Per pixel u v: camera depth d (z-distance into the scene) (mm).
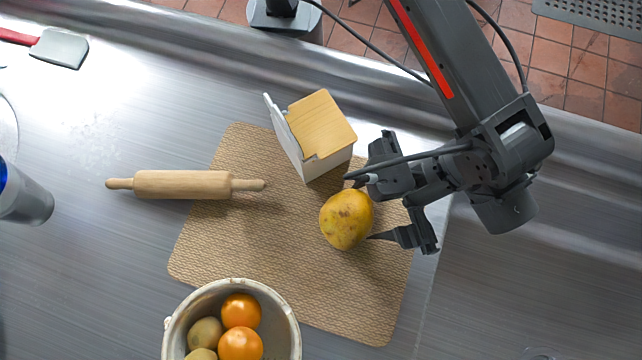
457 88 398
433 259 619
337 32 1777
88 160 676
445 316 798
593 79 1694
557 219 779
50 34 747
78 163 674
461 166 450
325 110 611
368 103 697
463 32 394
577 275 817
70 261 624
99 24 741
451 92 412
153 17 686
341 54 655
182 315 514
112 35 749
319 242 625
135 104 706
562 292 809
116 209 649
